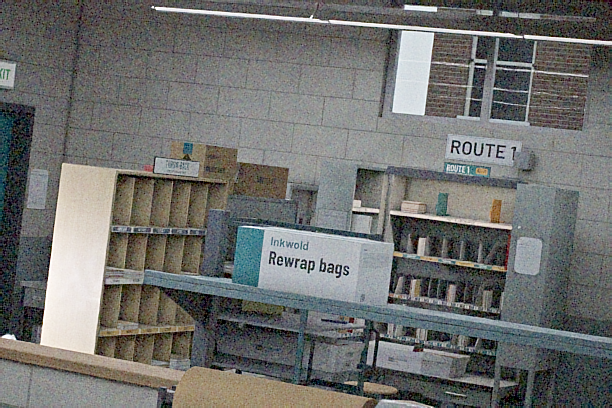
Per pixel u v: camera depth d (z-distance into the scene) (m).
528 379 9.863
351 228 10.534
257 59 11.618
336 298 3.716
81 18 12.271
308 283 3.745
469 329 3.524
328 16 9.996
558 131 10.715
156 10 10.809
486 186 10.829
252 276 3.802
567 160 10.612
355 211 10.883
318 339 7.973
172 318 7.191
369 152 11.213
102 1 12.198
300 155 11.436
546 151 10.675
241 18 11.689
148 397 4.249
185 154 7.926
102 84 12.163
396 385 11.029
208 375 3.911
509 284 9.943
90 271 6.658
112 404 4.295
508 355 9.924
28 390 4.409
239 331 7.889
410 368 10.388
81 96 12.237
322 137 11.370
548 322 9.993
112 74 12.130
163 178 7.435
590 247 10.519
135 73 12.045
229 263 8.115
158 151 11.929
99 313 6.638
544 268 9.853
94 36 12.214
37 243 12.109
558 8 10.755
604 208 10.492
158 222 7.071
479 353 10.794
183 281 3.832
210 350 4.118
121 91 12.089
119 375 4.276
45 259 12.220
